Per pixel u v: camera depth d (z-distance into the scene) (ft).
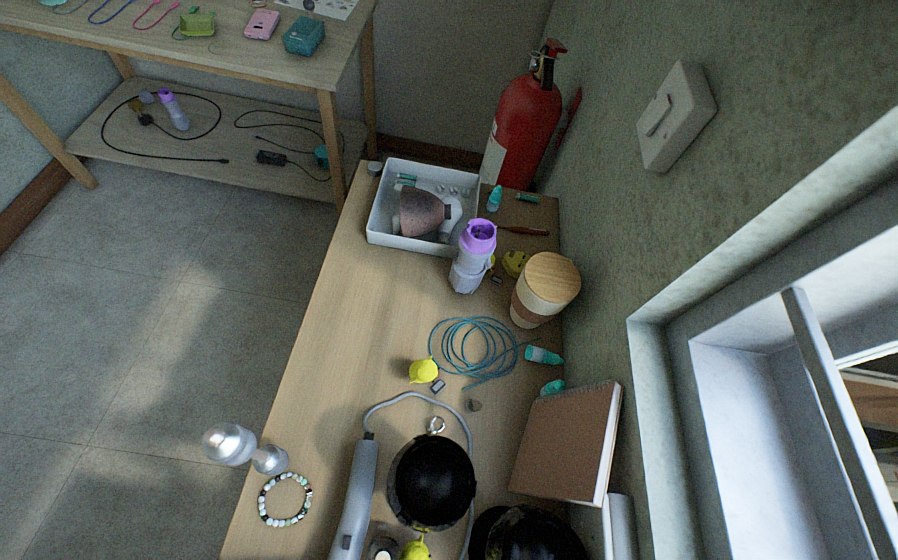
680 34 1.574
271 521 1.609
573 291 1.883
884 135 0.798
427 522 1.246
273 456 1.506
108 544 3.515
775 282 1.123
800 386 1.297
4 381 4.053
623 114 1.979
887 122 0.775
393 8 4.676
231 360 4.476
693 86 1.305
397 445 1.839
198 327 4.614
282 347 4.632
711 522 1.193
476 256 1.920
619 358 1.590
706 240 1.205
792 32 1.023
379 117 6.016
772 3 1.111
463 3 4.535
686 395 1.399
